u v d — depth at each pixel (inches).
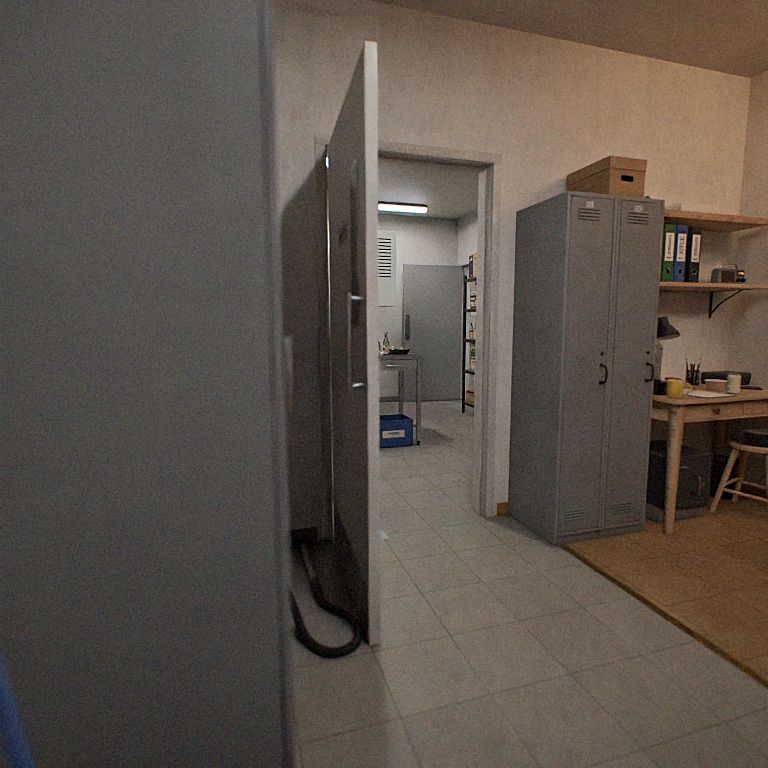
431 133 99.13
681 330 125.07
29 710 28.65
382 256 195.73
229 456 30.45
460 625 72.77
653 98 114.36
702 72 117.75
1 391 26.40
